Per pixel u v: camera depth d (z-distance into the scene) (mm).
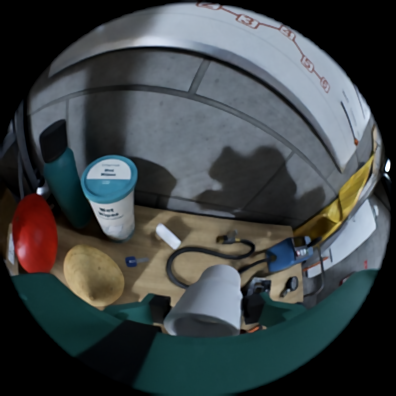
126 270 232
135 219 307
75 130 155
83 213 216
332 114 99
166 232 272
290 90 107
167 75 121
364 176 148
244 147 224
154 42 59
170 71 116
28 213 69
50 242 107
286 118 164
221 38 56
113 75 98
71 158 136
